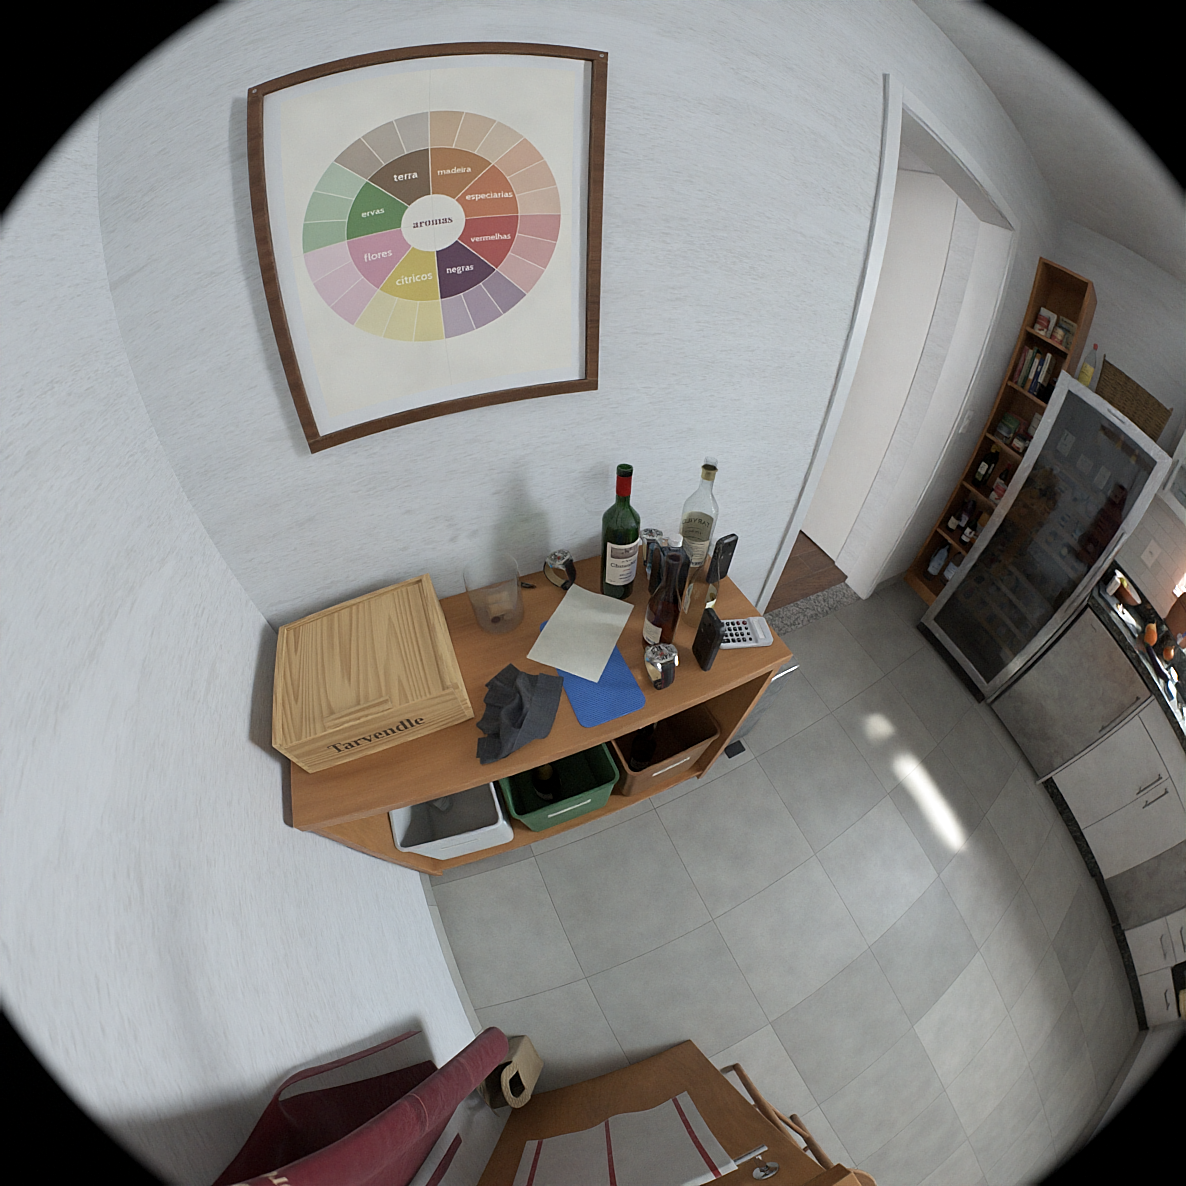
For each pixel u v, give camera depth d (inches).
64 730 5.33
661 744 54.46
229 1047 4.91
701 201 17.15
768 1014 31.08
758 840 47.89
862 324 27.79
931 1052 20.07
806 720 60.50
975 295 31.68
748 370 29.01
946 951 31.27
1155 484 16.73
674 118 11.89
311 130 6.19
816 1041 27.02
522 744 24.65
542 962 37.04
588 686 28.44
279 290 12.25
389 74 5.29
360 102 6.12
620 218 17.14
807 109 10.92
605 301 21.33
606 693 28.09
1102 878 25.27
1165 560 22.89
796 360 29.63
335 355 16.79
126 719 9.34
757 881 43.97
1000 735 55.10
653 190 16.01
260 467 19.06
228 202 6.93
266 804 18.96
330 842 25.03
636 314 22.68
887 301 48.78
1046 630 42.39
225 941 9.39
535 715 26.00
